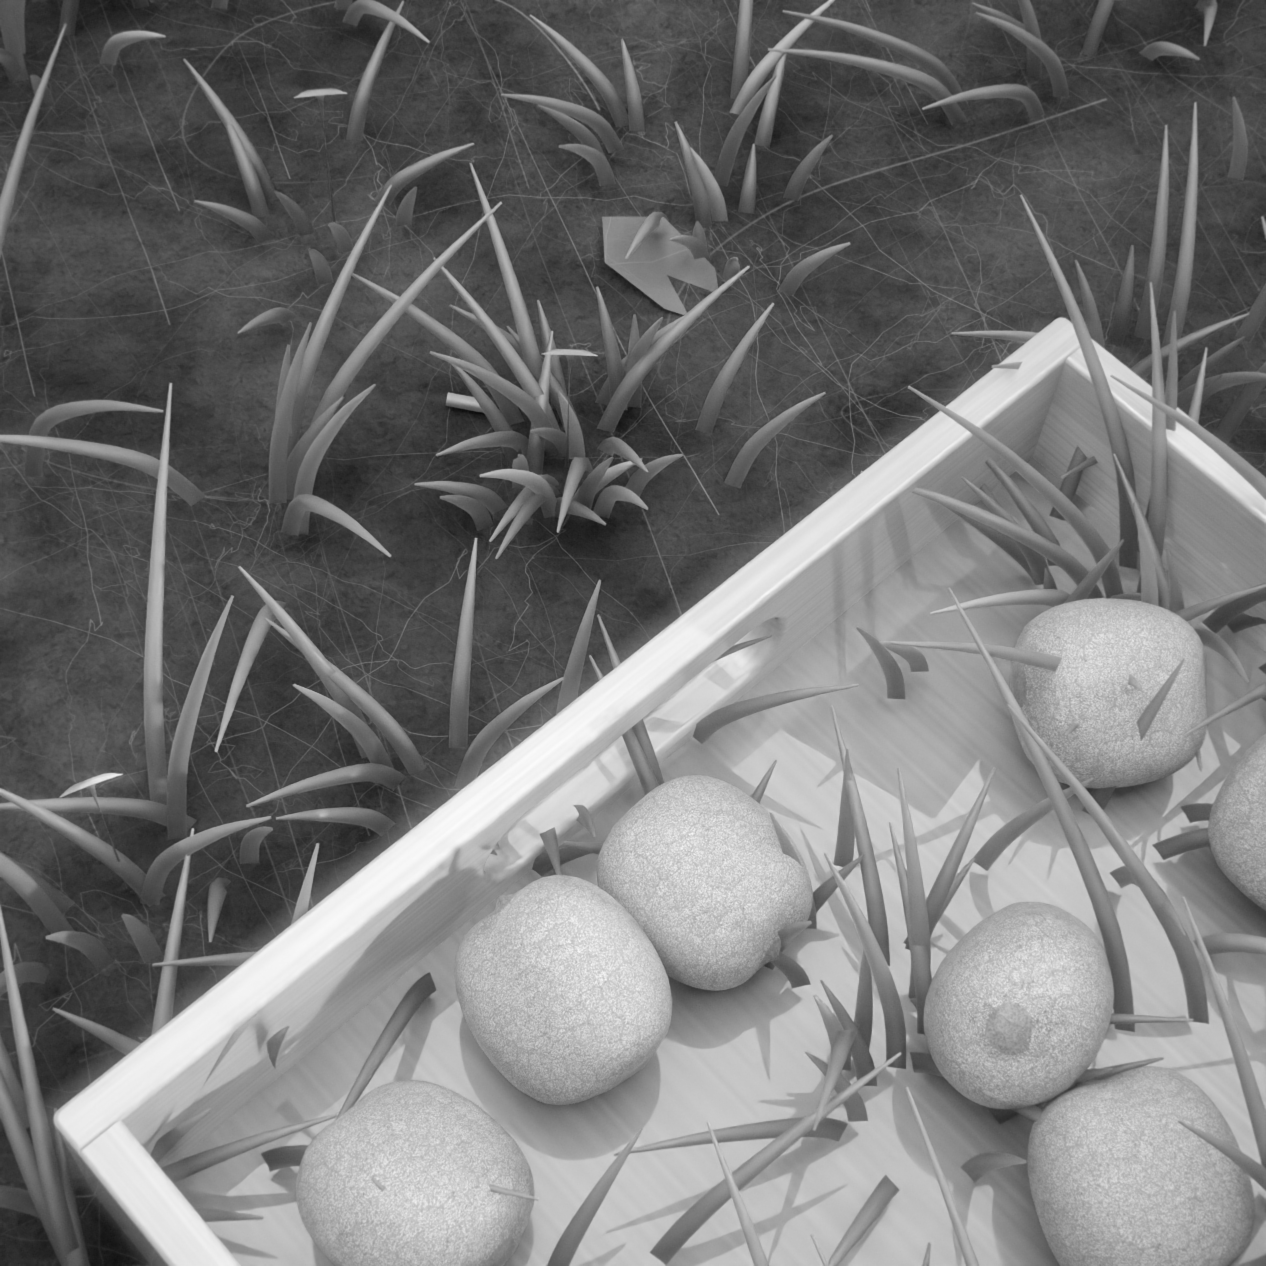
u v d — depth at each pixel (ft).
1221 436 2.086
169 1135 1.608
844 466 2.058
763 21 2.345
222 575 1.963
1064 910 1.674
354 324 2.114
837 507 1.826
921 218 2.216
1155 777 1.814
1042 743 1.658
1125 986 1.730
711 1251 1.657
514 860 1.788
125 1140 1.533
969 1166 1.682
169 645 1.925
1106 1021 1.624
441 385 2.082
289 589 1.960
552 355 2.056
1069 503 1.822
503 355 2.011
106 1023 1.748
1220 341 2.154
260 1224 1.653
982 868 1.827
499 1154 1.580
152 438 2.034
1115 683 1.774
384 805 1.857
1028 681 1.807
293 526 1.967
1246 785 1.745
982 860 1.819
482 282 2.148
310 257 2.074
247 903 1.806
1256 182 2.260
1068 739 1.786
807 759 1.871
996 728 1.894
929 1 2.371
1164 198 2.089
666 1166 1.689
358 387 2.076
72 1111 1.541
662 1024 1.636
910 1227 1.673
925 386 2.110
